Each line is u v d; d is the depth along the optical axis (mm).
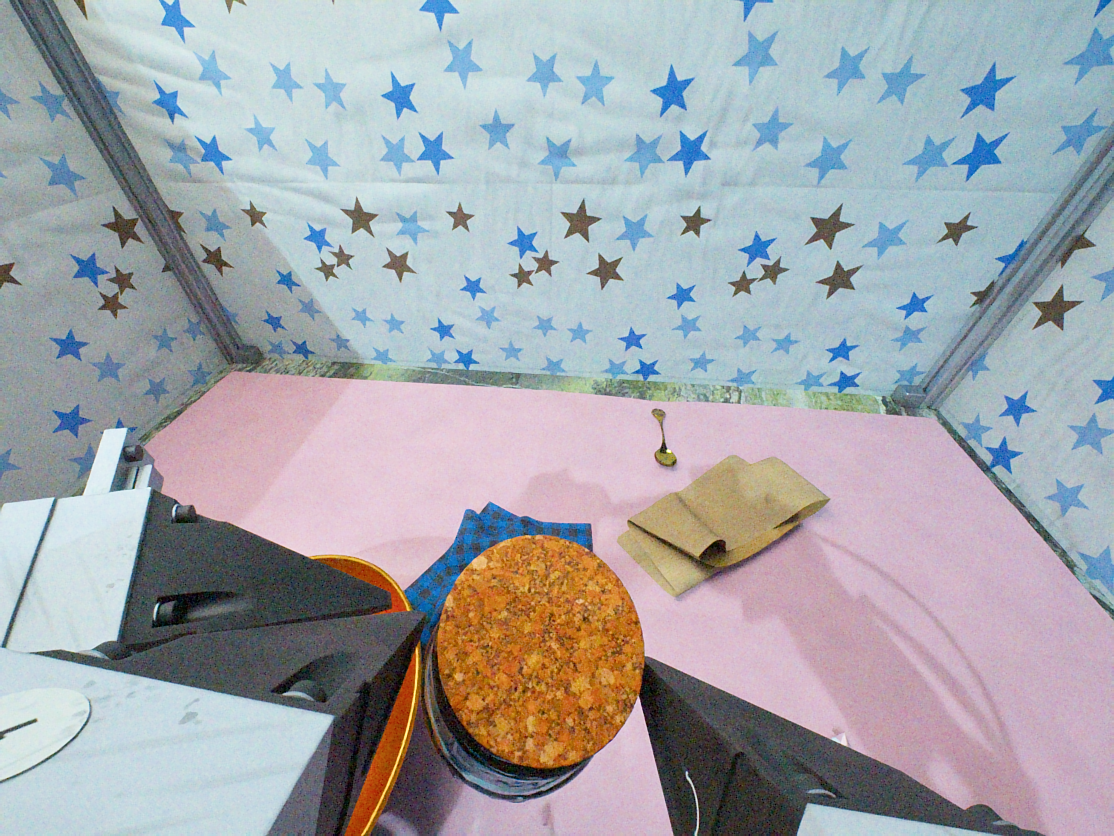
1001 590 433
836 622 414
